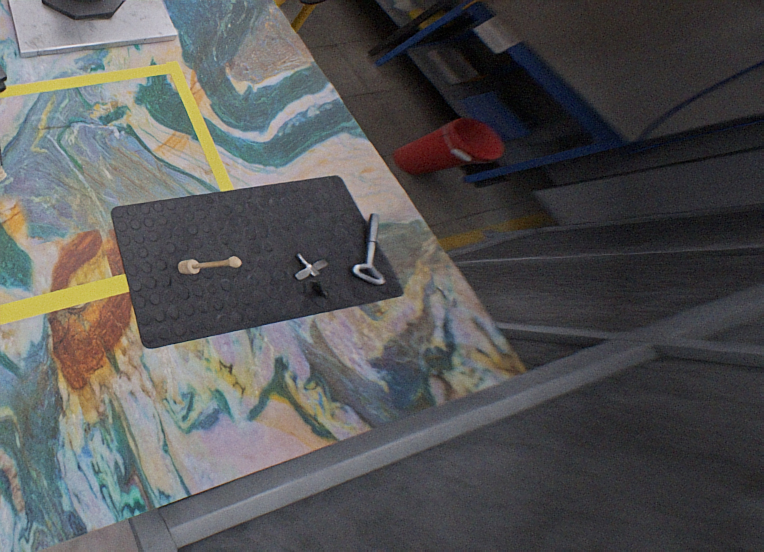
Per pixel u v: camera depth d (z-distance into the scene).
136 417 0.307
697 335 0.405
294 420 0.315
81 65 0.479
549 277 0.752
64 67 0.475
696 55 0.965
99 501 0.280
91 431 0.300
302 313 0.355
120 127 0.439
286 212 0.403
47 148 0.417
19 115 0.435
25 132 0.425
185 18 0.537
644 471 0.259
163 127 0.445
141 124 0.444
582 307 0.565
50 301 0.342
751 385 0.317
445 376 0.342
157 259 0.367
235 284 0.362
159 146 0.432
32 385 0.311
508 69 1.621
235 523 0.298
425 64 1.636
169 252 0.371
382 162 0.449
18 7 0.497
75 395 0.310
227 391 0.321
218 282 0.361
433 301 0.374
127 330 0.337
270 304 0.356
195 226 0.386
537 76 1.268
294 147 0.448
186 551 0.284
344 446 0.345
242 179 0.421
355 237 0.396
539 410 0.350
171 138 0.438
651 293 0.556
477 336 0.362
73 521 0.273
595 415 0.326
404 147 1.532
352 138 0.462
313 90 0.494
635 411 0.319
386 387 0.334
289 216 0.401
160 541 0.283
